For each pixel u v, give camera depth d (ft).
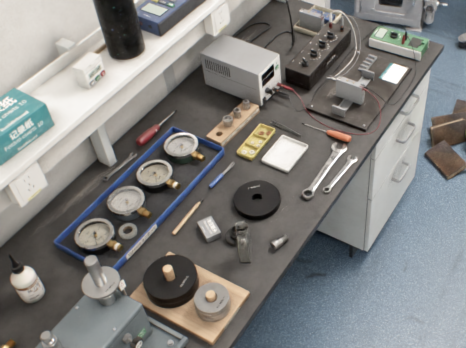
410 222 9.720
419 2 12.523
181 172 6.587
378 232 9.150
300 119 7.171
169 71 7.346
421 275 9.080
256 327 8.532
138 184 6.477
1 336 5.377
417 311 8.691
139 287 5.630
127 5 5.315
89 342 4.801
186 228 6.141
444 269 9.148
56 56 5.783
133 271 5.812
